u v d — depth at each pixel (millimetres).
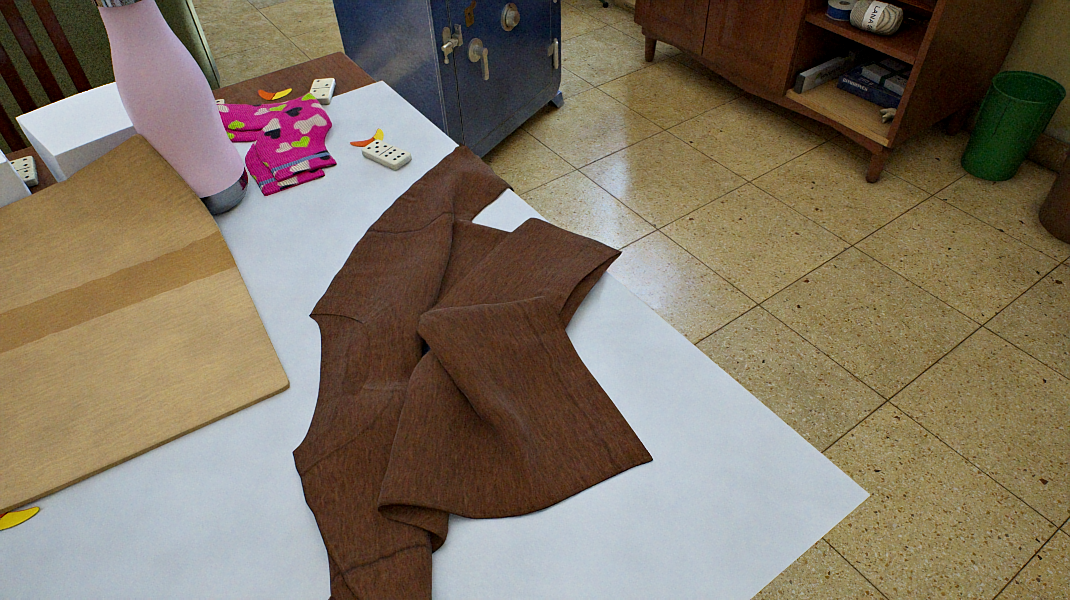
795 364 1438
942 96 1759
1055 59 1778
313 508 411
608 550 400
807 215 1780
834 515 411
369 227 611
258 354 506
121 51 524
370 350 493
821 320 1523
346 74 816
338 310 538
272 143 699
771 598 1105
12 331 529
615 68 2360
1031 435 1304
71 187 586
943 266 1634
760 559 394
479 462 439
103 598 388
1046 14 1751
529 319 504
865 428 1324
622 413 467
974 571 1127
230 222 623
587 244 579
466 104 1764
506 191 645
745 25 1933
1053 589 1104
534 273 555
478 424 457
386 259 579
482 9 1677
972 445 1292
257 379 490
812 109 1892
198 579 394
